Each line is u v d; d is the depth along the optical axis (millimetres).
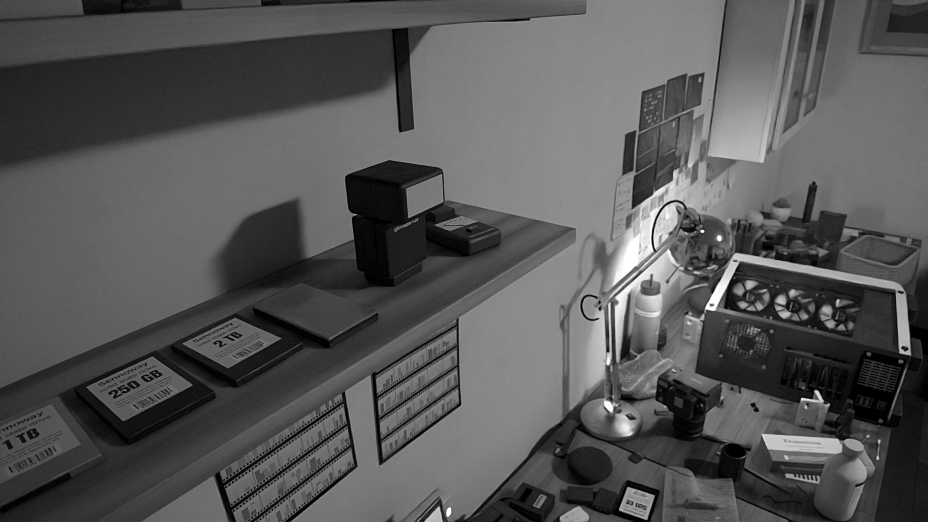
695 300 1893
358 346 521
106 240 520
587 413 1424
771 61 1681
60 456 390
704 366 1564
